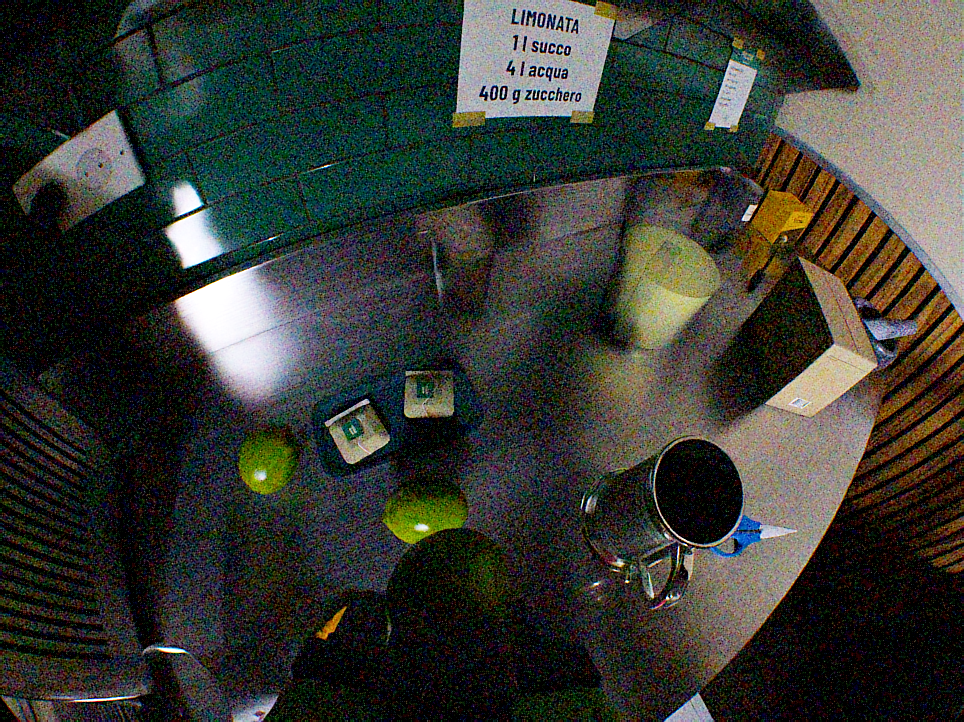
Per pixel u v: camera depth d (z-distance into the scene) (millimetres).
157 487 256
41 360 213
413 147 347
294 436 291
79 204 163
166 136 197
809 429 354
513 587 254
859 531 592
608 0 279
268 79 218
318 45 218
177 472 272
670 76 403
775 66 452
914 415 436
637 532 214
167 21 124
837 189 528
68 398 251
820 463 322
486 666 59
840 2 260
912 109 255
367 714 52
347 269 394
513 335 418
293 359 374
